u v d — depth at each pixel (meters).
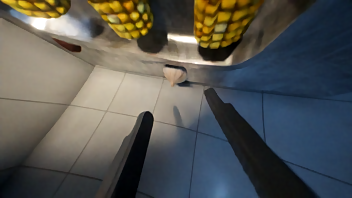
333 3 0.064
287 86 0.208
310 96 0.236
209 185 0.210
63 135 0.287
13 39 0.237
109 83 0.323
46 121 0.288
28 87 0.256
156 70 0.255
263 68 0.167
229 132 0.064
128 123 0.273
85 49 0.252
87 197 0.237
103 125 0.281
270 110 0.236
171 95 0.281
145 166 0.235
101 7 0.081
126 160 0.081
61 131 0.291
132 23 0.090
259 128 0.227
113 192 0.069
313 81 0.183
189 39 0.128
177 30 0.126
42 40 0.262
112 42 0.145
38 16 0.116
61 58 0.287
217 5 0.061
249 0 0.058
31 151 0.284
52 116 0.294
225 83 0.239
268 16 0.093
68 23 0.156
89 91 0.322
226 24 0.068
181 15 0.112
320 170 0.203
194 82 0.284
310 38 0.119
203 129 0.240
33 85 0.260
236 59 0.113
